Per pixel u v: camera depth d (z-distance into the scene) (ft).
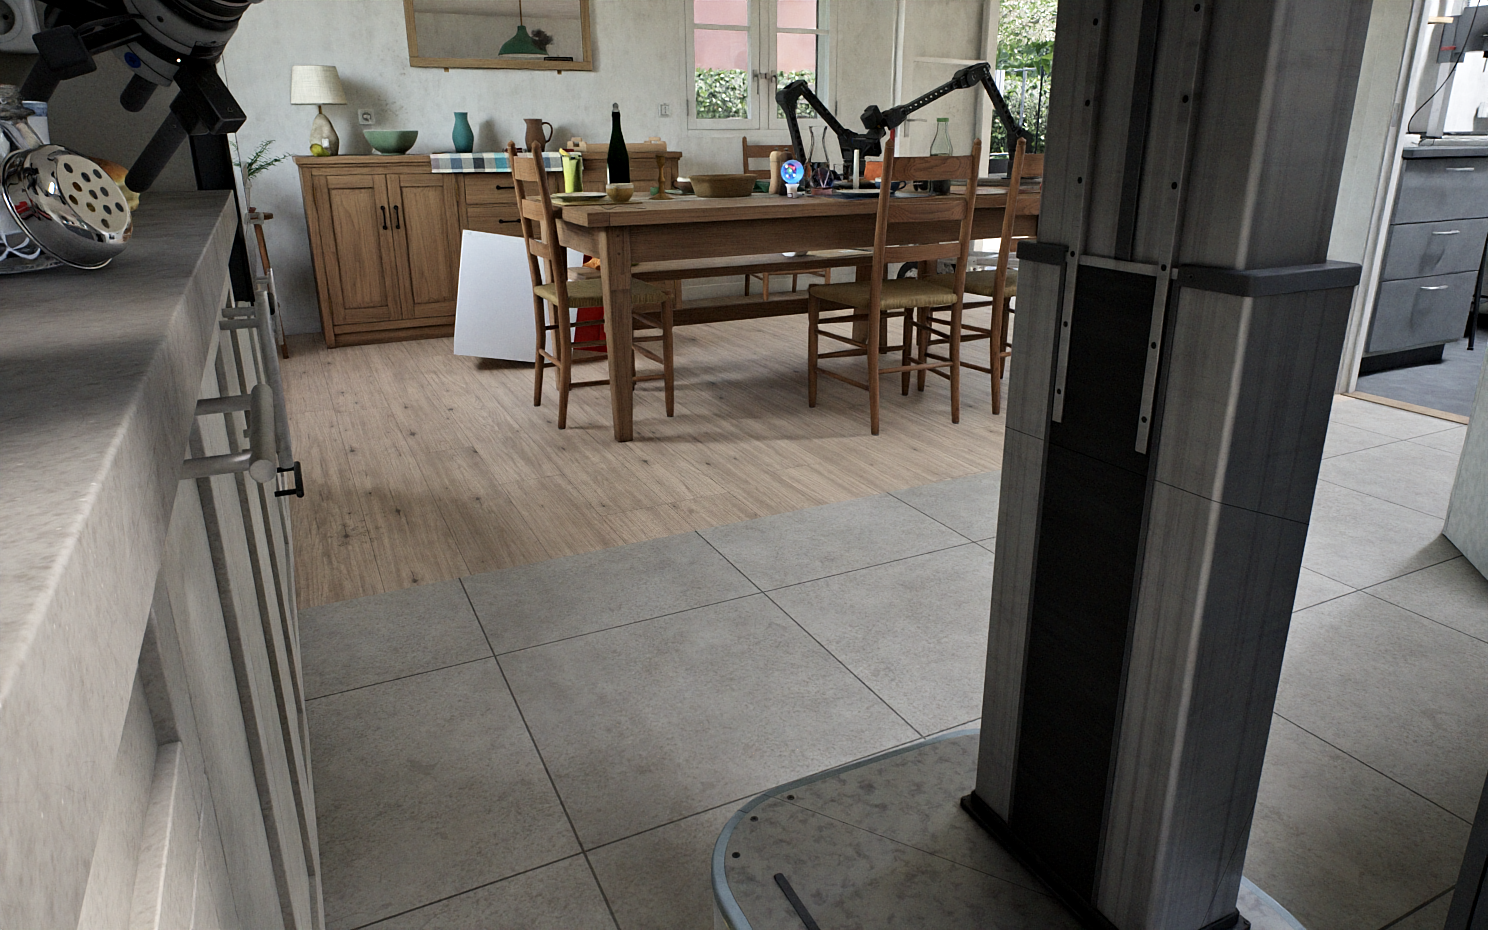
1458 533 7.598
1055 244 2.731
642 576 7.222
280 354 14.606
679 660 6.070
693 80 17.994
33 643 0.432
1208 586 2.405
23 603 0.458
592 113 17.322
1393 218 12.109
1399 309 12.668
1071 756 2.938
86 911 0.777
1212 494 2.336
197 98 2.202
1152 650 2.581
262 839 2.155
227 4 2.097
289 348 15.013
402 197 14.851
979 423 10.950
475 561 7.493
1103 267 2.554
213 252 2.099
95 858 0.826
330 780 4.961
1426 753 5.123
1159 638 2.553
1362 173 11.358
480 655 6.142
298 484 5.178
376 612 6.703
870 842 3.296
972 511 8.418
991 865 3.189
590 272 12.276
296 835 3.206
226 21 2.150
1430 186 12.230
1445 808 4.708
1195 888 2.779
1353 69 2.181
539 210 10.243
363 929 4.030
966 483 9.088
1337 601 6.776
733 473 9.392
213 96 2.206
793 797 3.520
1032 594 2.995
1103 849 2.859
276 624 3.456
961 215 10.189
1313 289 2.249
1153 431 2.474
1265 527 2.439
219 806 1.395
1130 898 2.788
